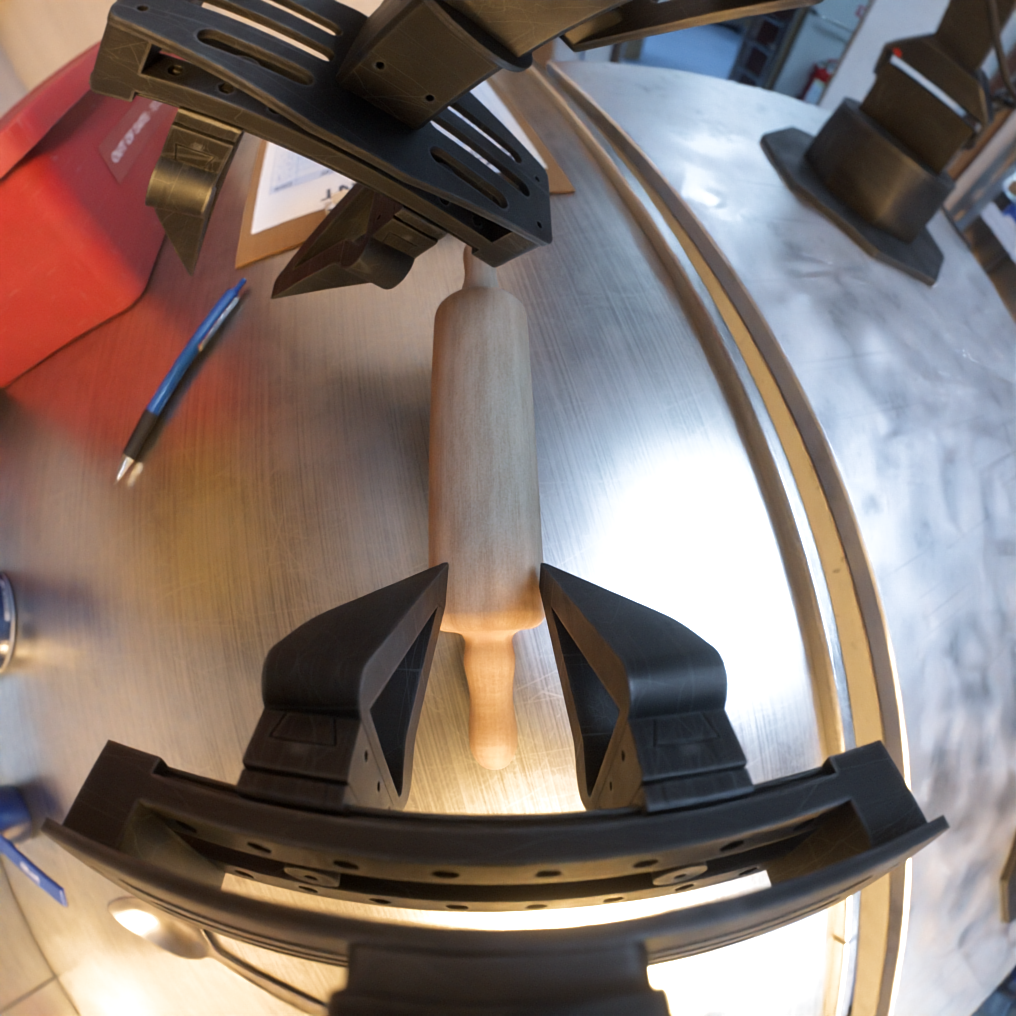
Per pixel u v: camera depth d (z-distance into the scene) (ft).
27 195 0.292
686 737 0.215
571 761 0.537
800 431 0.672
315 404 0.641
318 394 0.646
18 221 0.319
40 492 0.582
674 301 0.721
